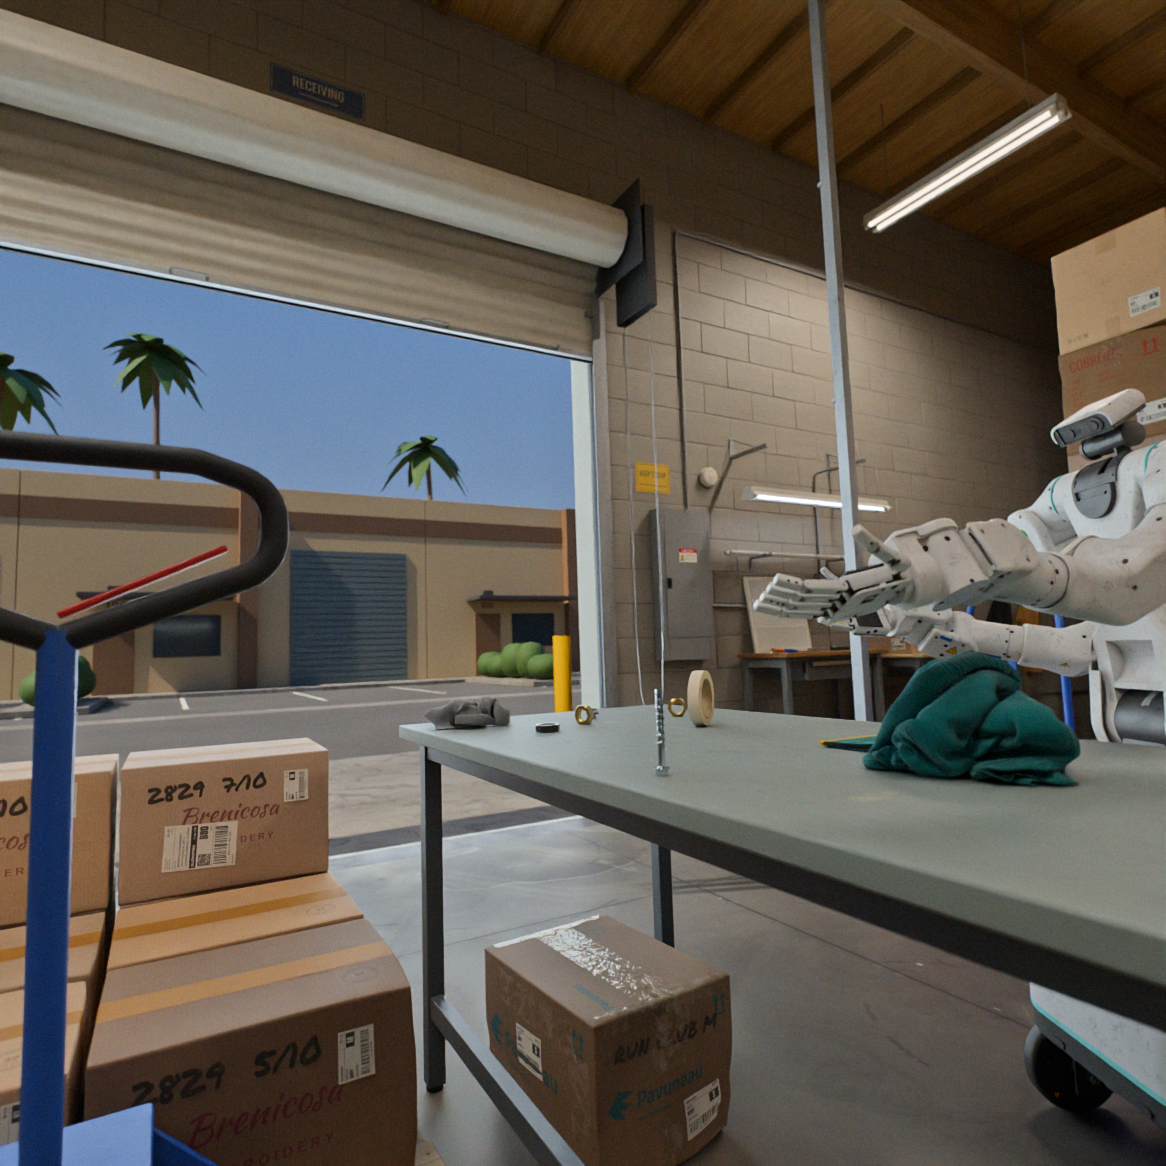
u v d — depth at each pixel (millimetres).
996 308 6469
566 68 4360
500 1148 1413
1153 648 1282
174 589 768
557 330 4084
